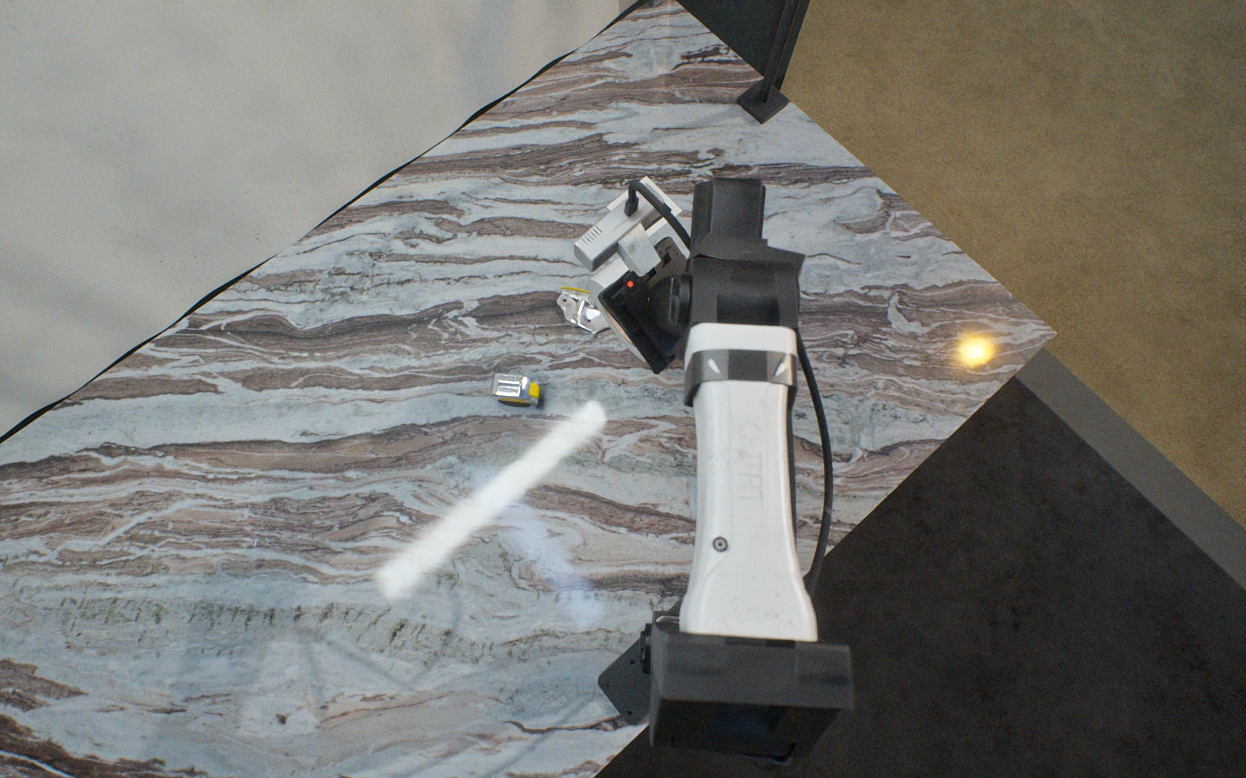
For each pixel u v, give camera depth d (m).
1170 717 1.388
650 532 0.736
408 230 0.860
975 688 1.412
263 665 0.700
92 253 0.676
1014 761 1.368
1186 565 1.481
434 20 0.743
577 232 0.855
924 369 0.789
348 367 0.802
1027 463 1.558
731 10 1.333
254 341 0.815
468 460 0.764
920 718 1.396
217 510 0.752
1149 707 1.395
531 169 0.885
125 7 0.524
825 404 0.778
